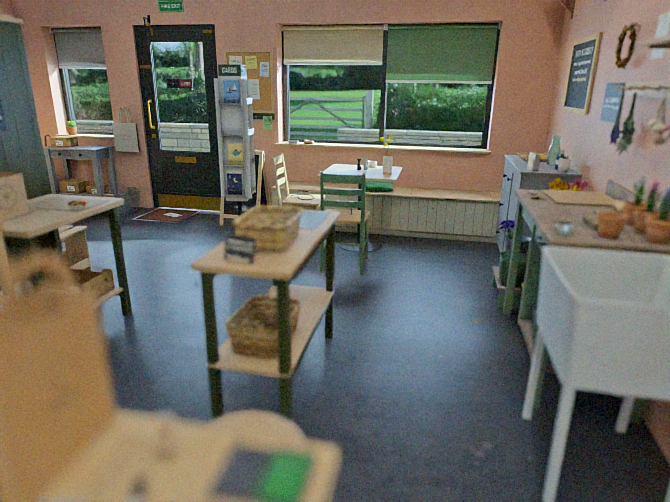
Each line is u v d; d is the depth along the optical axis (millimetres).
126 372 2616
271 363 2134
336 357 2789
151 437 851
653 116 2457
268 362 2141
